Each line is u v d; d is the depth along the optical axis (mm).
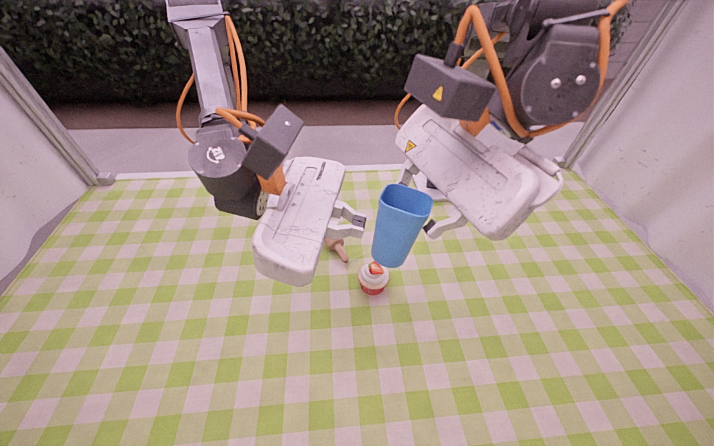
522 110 249
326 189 390
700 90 624
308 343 544
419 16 2463
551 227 760
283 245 320
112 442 438
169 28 2269
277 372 509
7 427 447
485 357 534
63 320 562
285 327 563
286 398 482
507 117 267
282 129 292
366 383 500
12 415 458
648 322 588
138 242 695
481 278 649
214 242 700
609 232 753
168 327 558
